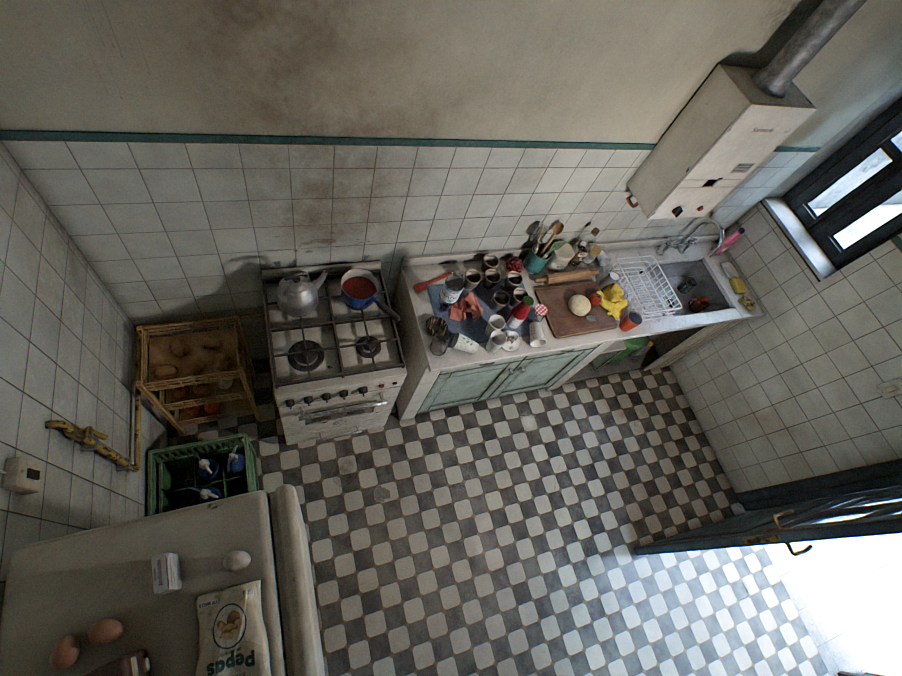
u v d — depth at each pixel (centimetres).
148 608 93.8
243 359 226.5
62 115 122.0
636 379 339.8
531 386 295.7
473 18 129.4
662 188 199.4
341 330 203.2
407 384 248.0
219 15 111.6
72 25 105.3
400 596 233.5
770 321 276.0
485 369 236.8
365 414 237.1
